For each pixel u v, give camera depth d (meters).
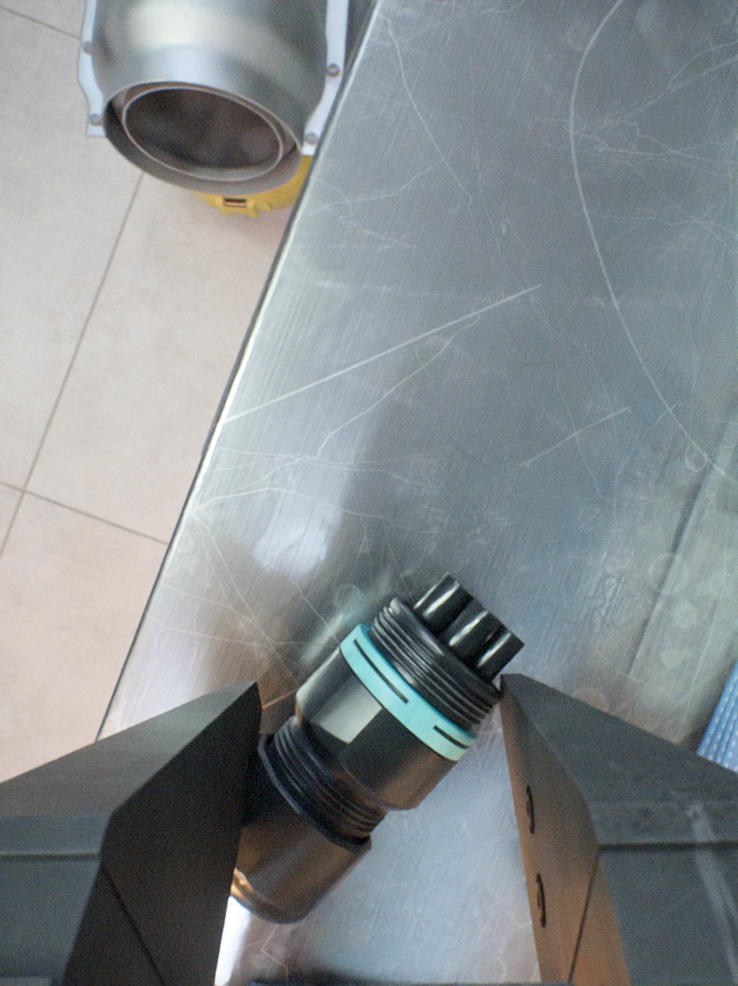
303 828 0.160
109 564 1.035
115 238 1.022
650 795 0.093
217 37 0.663
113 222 1.021
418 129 0.193
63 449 1.028
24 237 1.017
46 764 0.116
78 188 1.018
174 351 1.030
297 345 0.194
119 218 1.022
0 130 1.012
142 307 1.027
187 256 1.027
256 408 0.194
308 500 0.195
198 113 0.851
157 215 1.024
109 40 0.684
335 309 0.194
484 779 0.199
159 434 1.033
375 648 0.168
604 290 0.196
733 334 0.198
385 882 0.199
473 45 0.193
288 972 0.199
